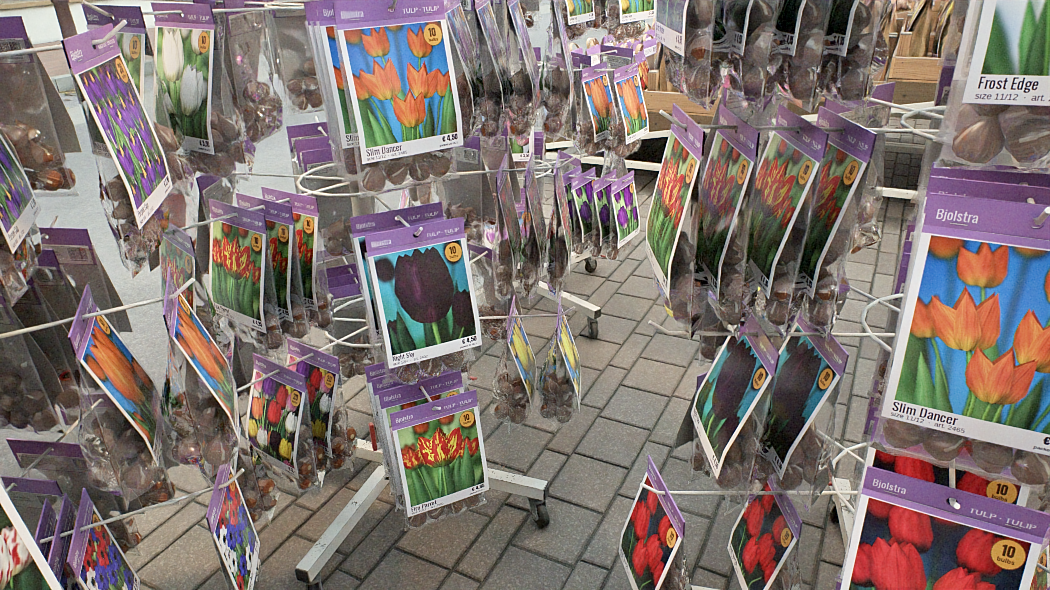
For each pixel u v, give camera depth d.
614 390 2.027
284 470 1.330
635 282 2.638
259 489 1.257
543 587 1.422
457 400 1.190
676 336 2.284
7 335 0.835
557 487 1.675
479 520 1.589
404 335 1.055
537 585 1.426
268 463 1.396
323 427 1.357
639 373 2.095
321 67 1.081
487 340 2.295
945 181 0.606
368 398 2.026
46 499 1.007
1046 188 0.574
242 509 1.110
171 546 1.548
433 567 1.474
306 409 1.380
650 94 3.313
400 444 1.168
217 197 1.375
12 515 0.639
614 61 2.325
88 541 0.980
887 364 1.182
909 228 1.267
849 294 2.498
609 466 1.735
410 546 1.526
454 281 1.075
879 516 0.692
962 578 0.665
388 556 1.504
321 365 1.357
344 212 1.607
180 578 1.469
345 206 1.599
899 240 2.921
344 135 1.016
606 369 2.121
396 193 3.646
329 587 1.437
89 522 1.005
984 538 0.653
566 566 1.472
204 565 1.498
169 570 1.489
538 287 2.400
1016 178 0.630
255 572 1.113
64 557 0.951
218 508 1.002
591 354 2.199
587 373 2.106
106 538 1.045
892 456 0.767
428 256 1.055
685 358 2.160
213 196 1.361
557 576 1.445
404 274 1.044
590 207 2.212
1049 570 0.928
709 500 1.623
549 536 1.541
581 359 2.175
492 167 1.682
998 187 0.589
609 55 2.335
